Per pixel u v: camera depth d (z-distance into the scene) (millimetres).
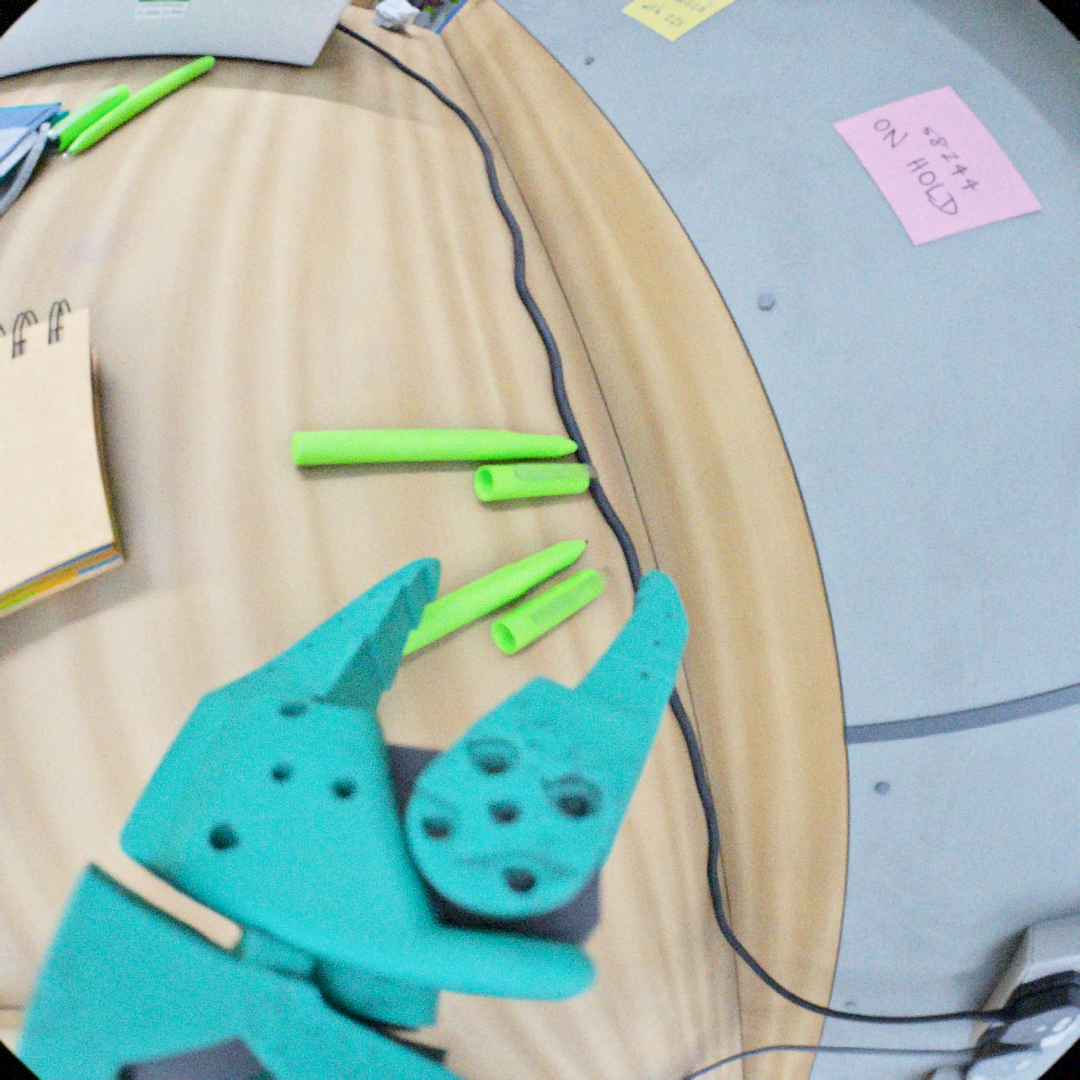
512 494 173
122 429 89
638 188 197
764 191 149
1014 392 94
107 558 78
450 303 188
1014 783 95
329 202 153
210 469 108
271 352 128
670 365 212
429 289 182
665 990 167
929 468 130
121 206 83
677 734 222
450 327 185
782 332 166
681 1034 164
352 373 148
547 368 222
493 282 212
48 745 55
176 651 91
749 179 151
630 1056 134
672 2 123
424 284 181
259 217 128
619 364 234
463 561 162
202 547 103
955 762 123
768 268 161
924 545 136
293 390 131
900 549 144
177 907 63
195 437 106
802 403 167
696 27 125
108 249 82
